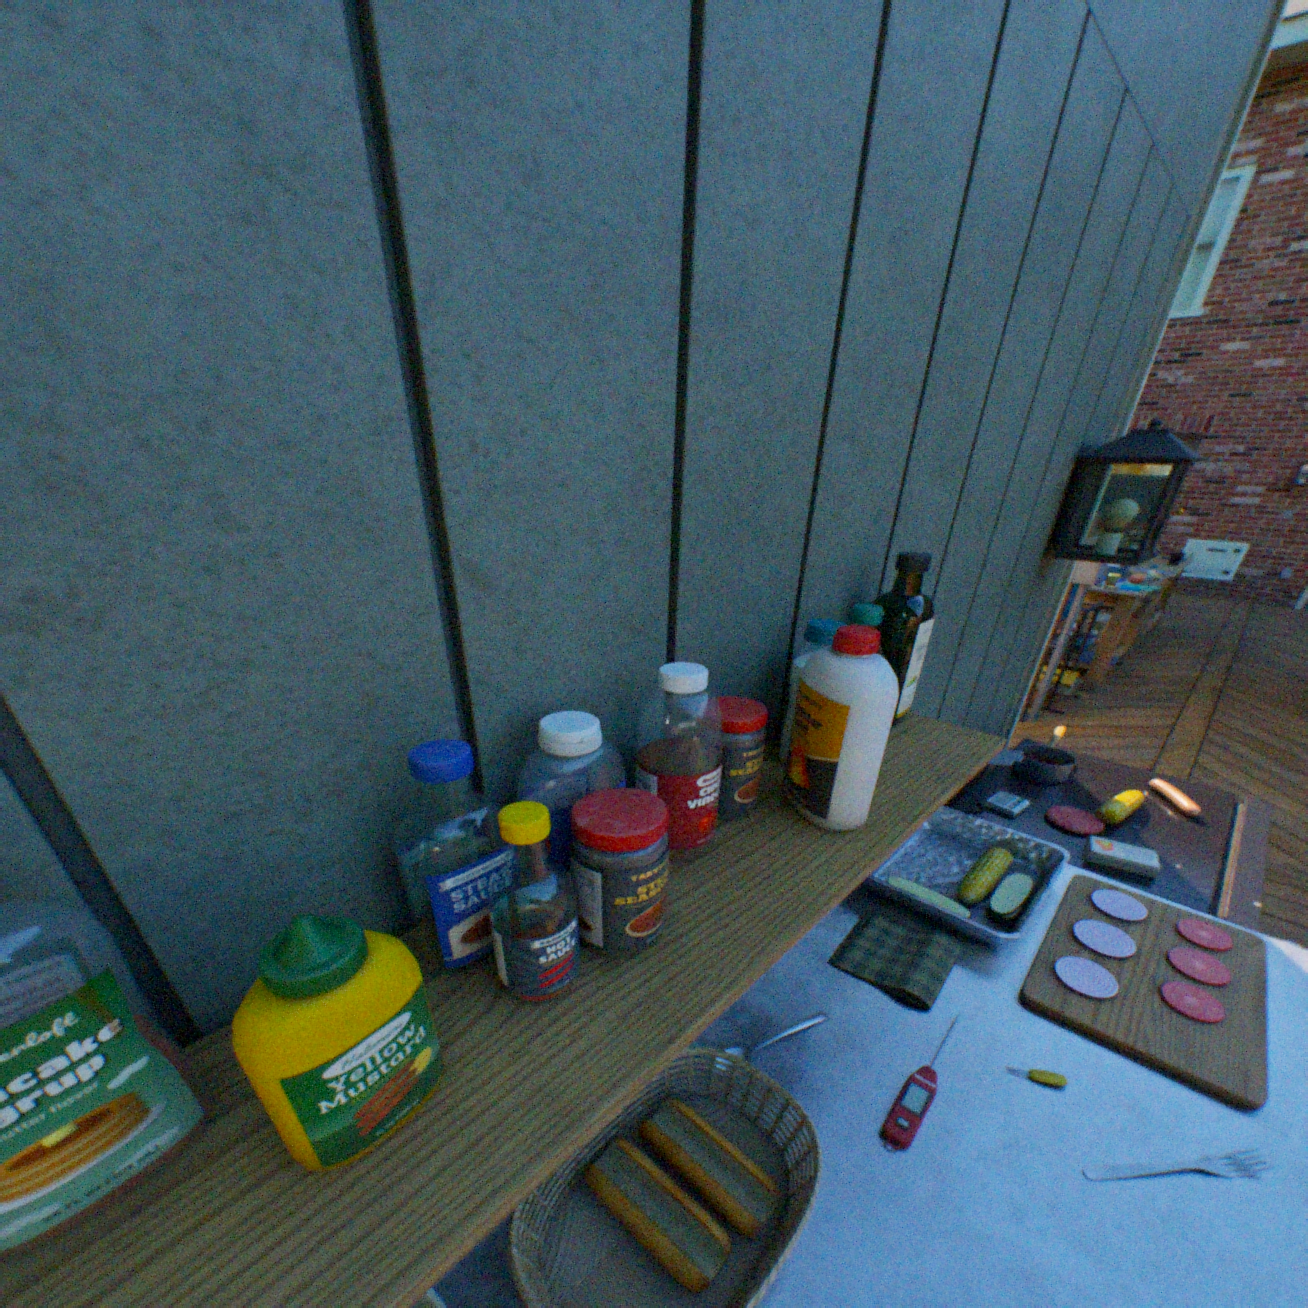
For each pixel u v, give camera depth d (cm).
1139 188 95.1
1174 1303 57.2
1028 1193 65.5
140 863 30.9
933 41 49.7
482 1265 59.0
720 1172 65.8
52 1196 26.0
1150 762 320.3
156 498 26.1
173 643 28.5
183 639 28.7
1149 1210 64.2
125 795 29.4
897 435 69.8
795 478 58.7
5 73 19.6
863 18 43.7
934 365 69.8
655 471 45.7
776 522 59.2
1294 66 540.3
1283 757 328.2
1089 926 100.1
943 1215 63.5
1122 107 79.8
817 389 56.0
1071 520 130.7
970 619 116.4
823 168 46.3
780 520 59.6
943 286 64.8
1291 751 335.2
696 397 45.8
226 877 34.3
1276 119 557.0
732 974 41.7
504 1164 30.4
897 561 71.9
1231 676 450.4
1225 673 456.5
